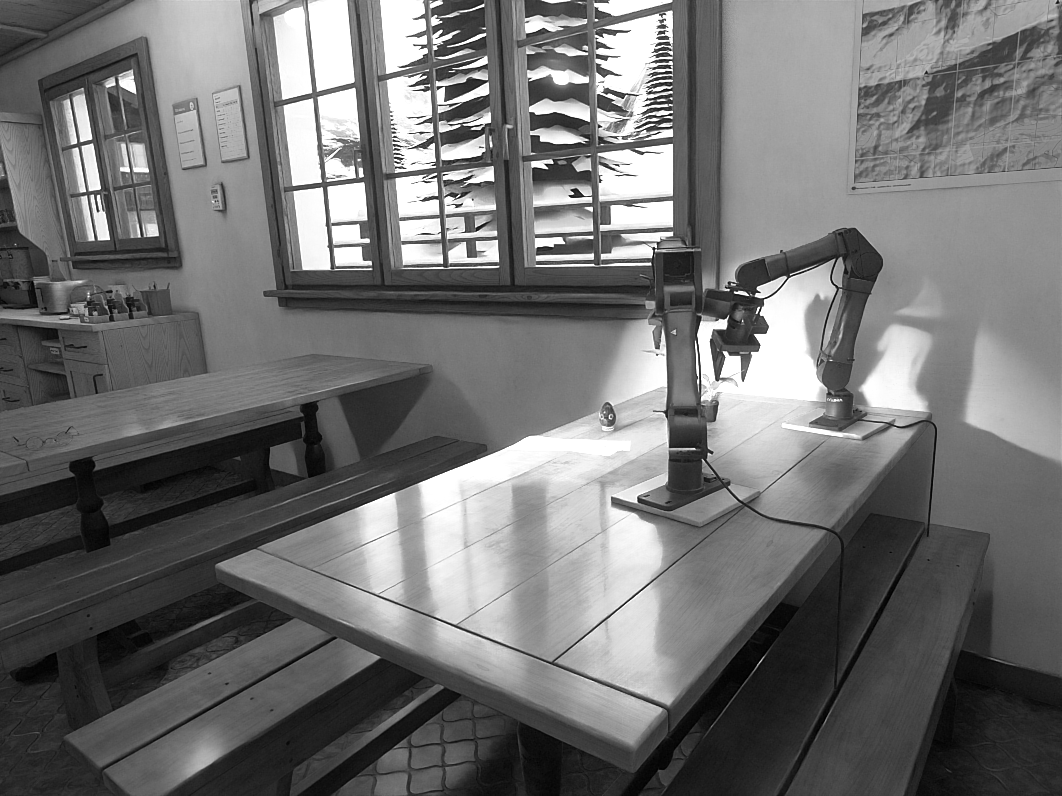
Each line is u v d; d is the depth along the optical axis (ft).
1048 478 5.808
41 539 10.797
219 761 3.771
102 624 5.781
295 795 4.712
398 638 3.002
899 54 5.810
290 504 7.443
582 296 7.779
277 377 9.139
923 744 3.719
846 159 6.210
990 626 6.291
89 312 12.079
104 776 3.712
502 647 2.899
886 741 3.665
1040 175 5.432
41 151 15.412
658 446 5.474
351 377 8.892
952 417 6.132
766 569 3.443
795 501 4.262
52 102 14.737
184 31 11.605
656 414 6.410
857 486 4.452
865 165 6.124
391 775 5.680
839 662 4.337
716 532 3.886
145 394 8.457
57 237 15.809
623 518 4.139
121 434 6.632
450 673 2.778
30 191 15.328
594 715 2.465
